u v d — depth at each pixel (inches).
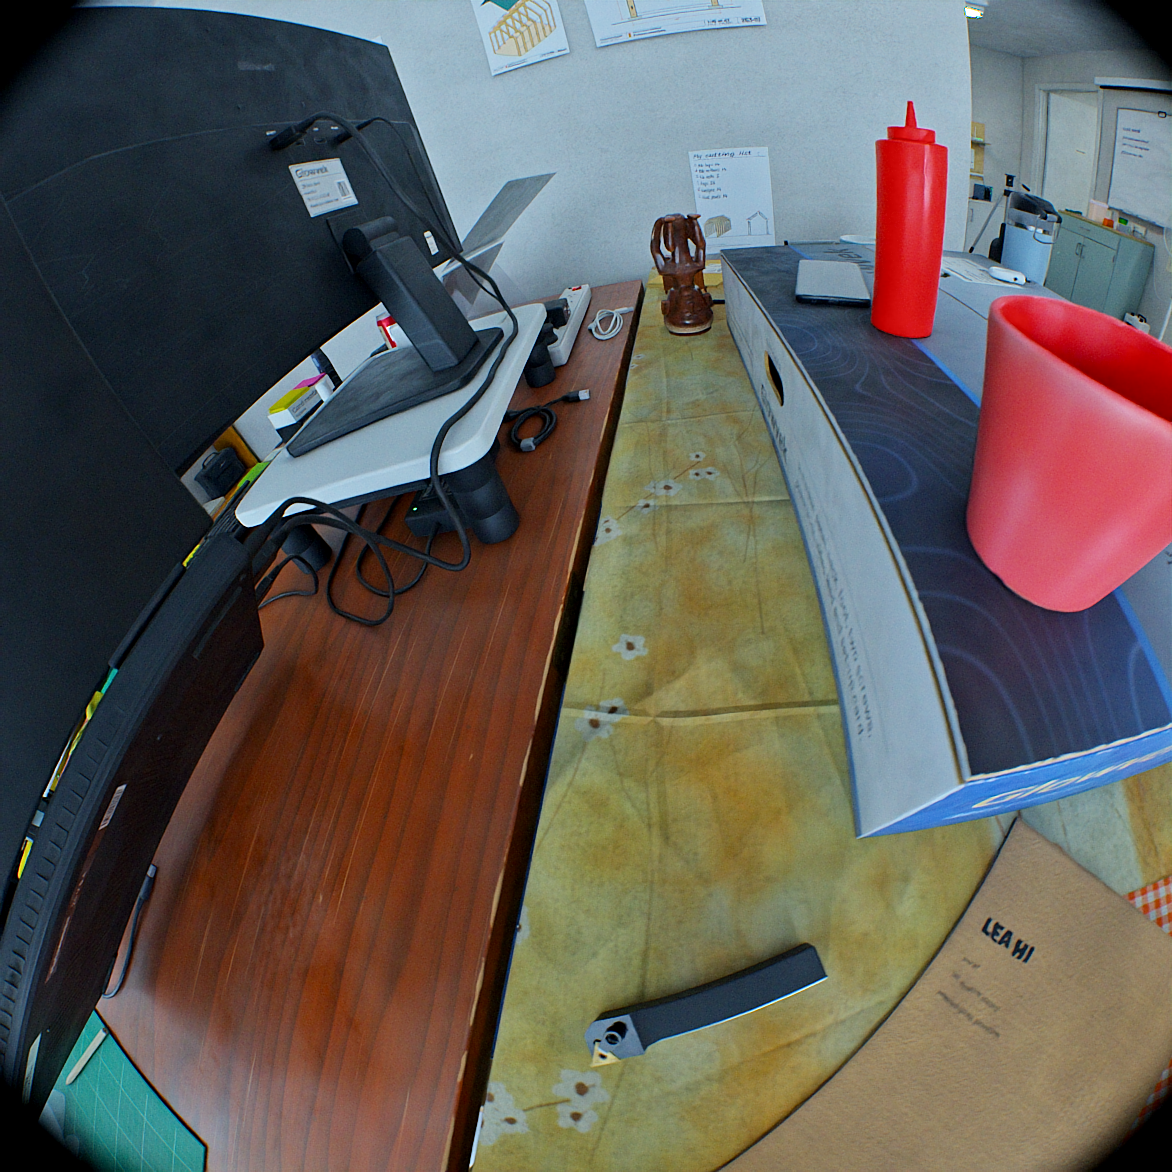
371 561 17.76
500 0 20.08
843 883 7.43
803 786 9.08
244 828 10.75
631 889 8.52
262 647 14.51
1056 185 73.44
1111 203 49.96
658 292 34.13
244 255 8.72
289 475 15.57
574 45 24.24
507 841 9.52
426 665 13.50
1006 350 3.68
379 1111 5.14
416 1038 6.49
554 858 9.24
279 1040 6.26
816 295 13.52
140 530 5.28
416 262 14.54
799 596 12.38
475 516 15.32
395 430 14.98
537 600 14.16
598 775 10.41
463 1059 6.13
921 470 7.35
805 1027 5.66
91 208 4.00
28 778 3.15
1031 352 3.22
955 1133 2.73
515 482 18.71
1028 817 6.66
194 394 8.28
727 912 7.74
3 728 2.88
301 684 14.22
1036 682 4.35
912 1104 3.64
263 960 7.84
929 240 8.41
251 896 9.18
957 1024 4.44
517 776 10.56
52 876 2.96
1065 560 4.03
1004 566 5.18
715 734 10.48
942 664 5.03
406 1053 6.23
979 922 5.67
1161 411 3.16
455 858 9.42
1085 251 62.40
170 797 9.35
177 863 10.06
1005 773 4.02
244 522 15.16
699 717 10.87
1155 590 4.17
